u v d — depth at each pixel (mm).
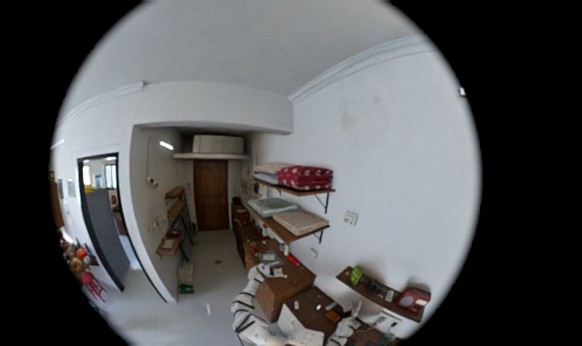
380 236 473
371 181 575
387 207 464
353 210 687
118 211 1563
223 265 1954
